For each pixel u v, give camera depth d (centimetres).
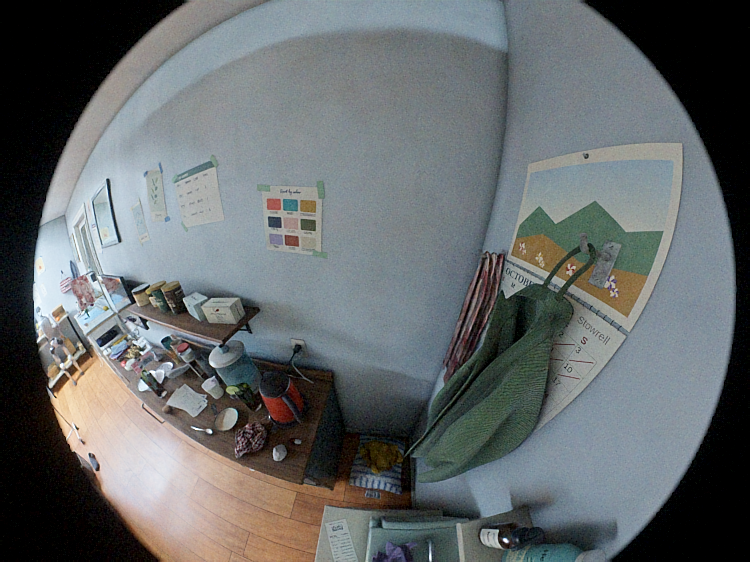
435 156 38.3
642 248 9.1
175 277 59.4
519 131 27.7
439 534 21.3
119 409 59.5
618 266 12.5
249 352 80.4
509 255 36.2
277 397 50.3
